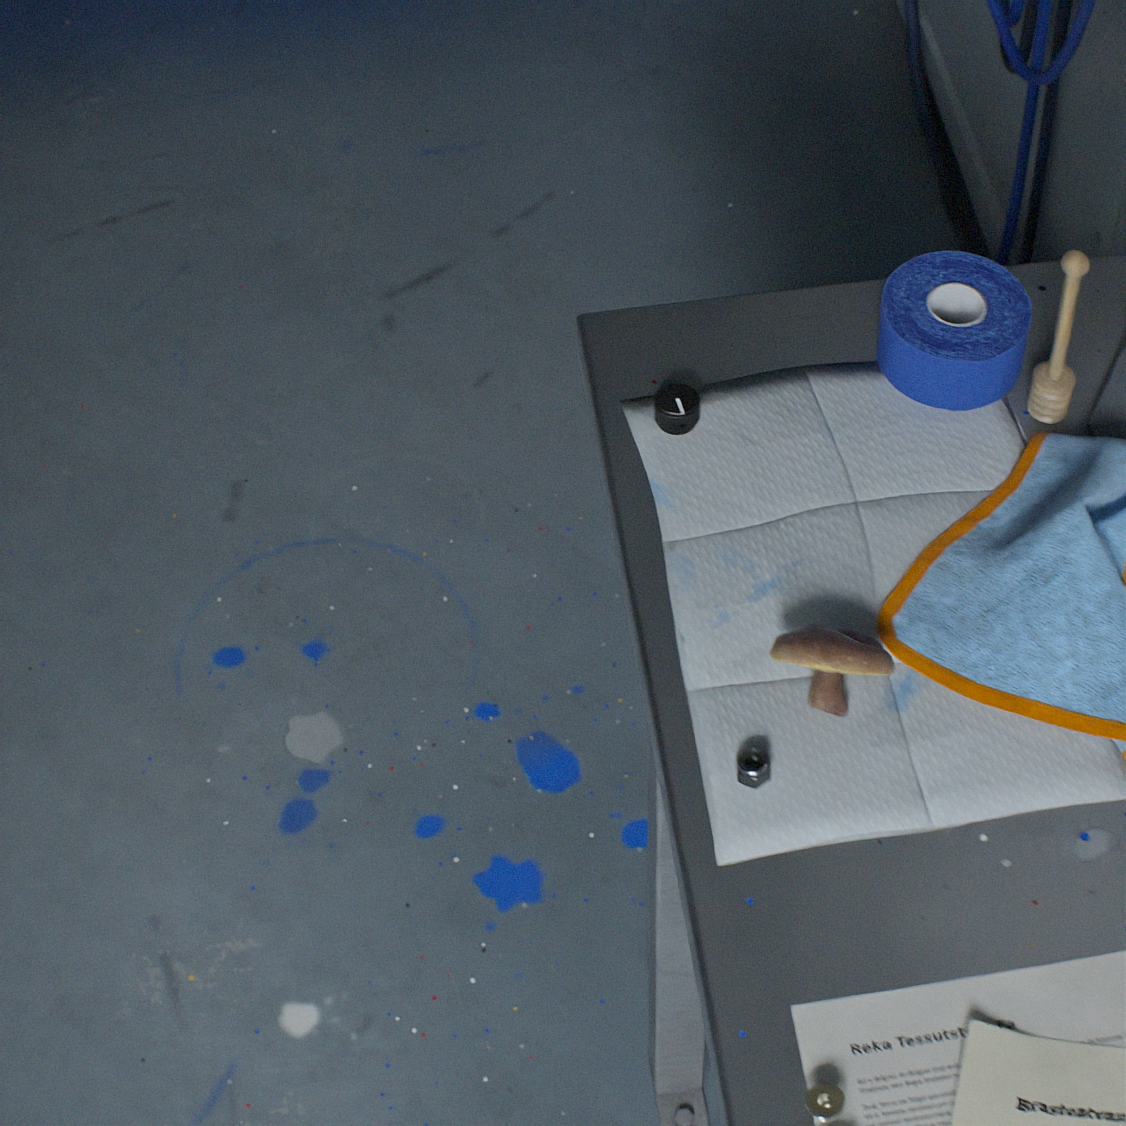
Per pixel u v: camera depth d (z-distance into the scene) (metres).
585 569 2.125
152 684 2.062
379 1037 1.848
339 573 2.130
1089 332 1.099
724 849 0.935
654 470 1.054
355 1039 1.847
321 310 2.330
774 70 2.530
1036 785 0.947
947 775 0.952
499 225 2.394
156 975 1.886
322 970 1.886
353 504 2.178
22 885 1.940
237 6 2.630
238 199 2.432
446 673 2.060
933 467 1.050
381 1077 1.826
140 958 1.896
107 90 2.550
